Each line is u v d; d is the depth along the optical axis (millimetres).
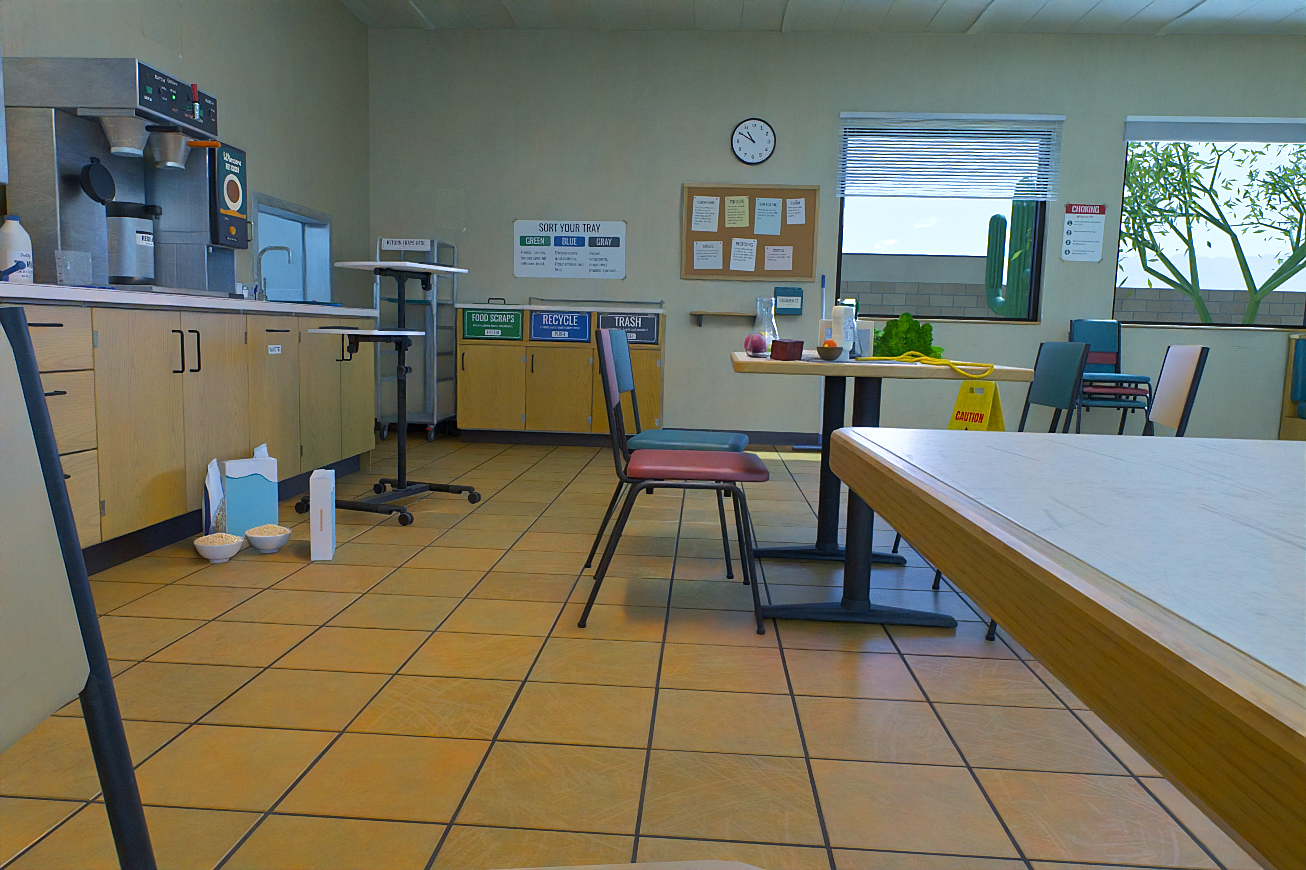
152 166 3752
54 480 528
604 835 1469
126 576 2866
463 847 1424
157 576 2876
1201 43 6327
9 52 3296
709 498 4518
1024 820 1552
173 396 3134
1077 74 6402
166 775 1623
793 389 6782
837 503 3280
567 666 2203
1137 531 315
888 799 1610
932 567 3273
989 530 319
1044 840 1491
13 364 504
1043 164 6557
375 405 7003
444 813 1522
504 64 6647
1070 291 6574
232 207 3867
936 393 6718
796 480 5163
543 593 2808
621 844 1444
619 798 1587
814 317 6712
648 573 3076
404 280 4010
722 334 6770
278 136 5359
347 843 1426
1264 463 514
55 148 3207
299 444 4129
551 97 6653
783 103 6553
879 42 6463
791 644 2407
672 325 6786
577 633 2446
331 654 2240
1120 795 1647
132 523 2932
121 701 1931
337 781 1618
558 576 3007
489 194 6762
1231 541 303
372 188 6813
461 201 6782
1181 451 562
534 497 4411
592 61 6605
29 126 3200
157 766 1655
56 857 1368
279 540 3177
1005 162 6463
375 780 1626
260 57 5114
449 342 6909
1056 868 1412
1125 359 6603
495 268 6822
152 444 3024
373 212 6833
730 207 6647
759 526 3887
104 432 2779
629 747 1787
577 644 2360
